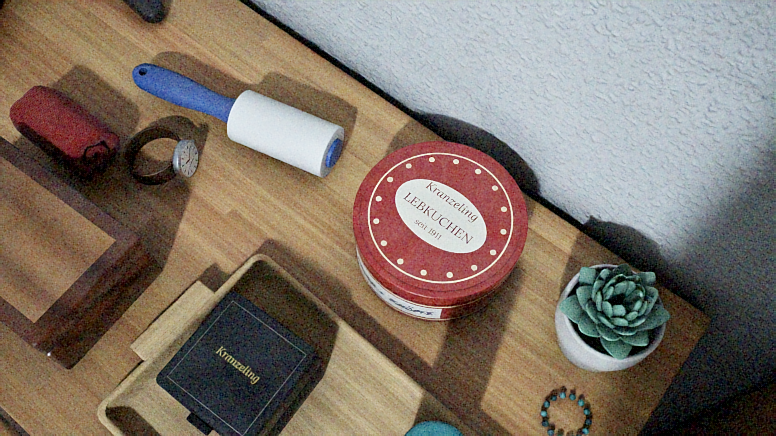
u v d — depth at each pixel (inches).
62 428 24.08
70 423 24.15
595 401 24.59
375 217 24.55
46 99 27.05
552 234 27.23
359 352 24.83
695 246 24.42
